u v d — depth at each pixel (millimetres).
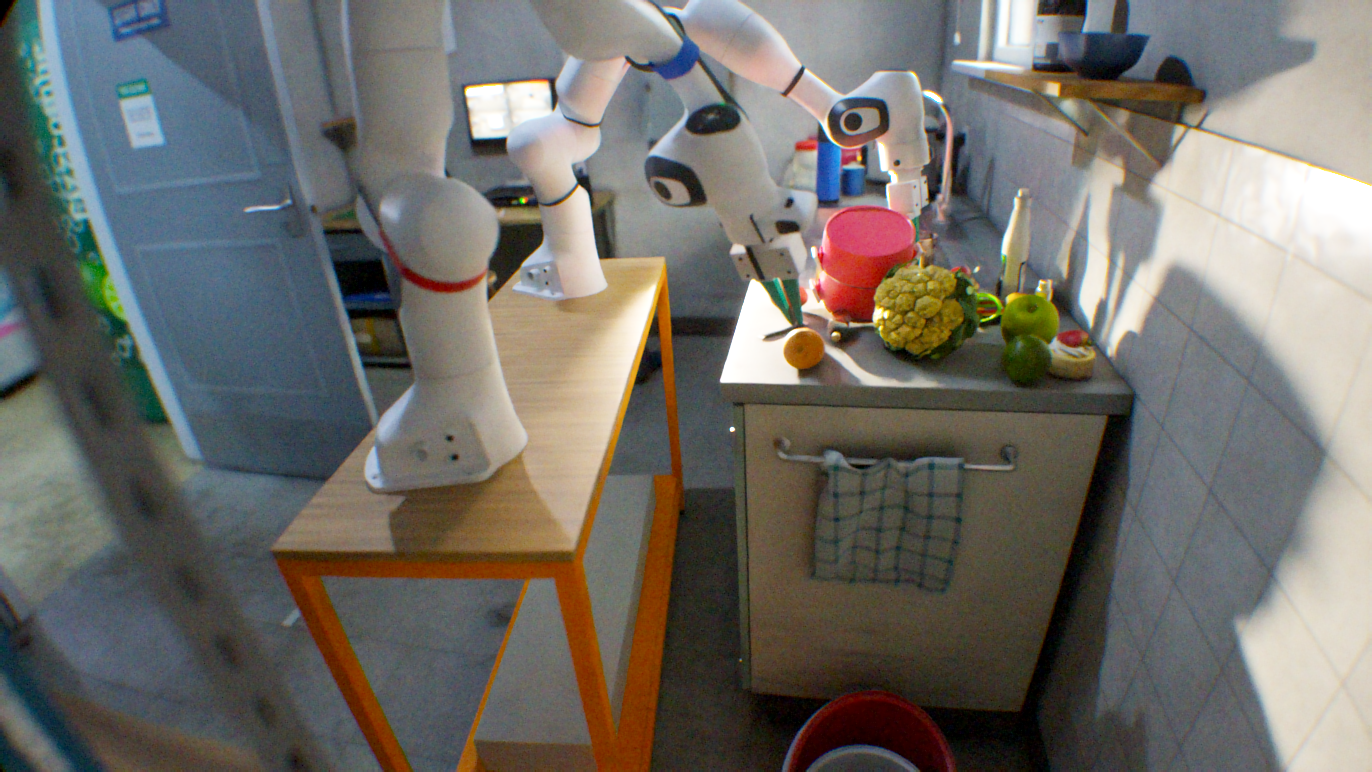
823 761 1097
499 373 918
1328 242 563
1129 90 805
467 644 1723
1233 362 728
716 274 3303
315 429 2322
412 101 713
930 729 1170
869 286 1191
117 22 1722
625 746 1287
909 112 1185
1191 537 805
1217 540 745
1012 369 1012
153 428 2865
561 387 1130
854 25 2691
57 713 276
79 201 2364
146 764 392
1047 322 1065
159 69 1775
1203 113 795
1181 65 843
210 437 2463
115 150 1935
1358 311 524
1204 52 781
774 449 1137
